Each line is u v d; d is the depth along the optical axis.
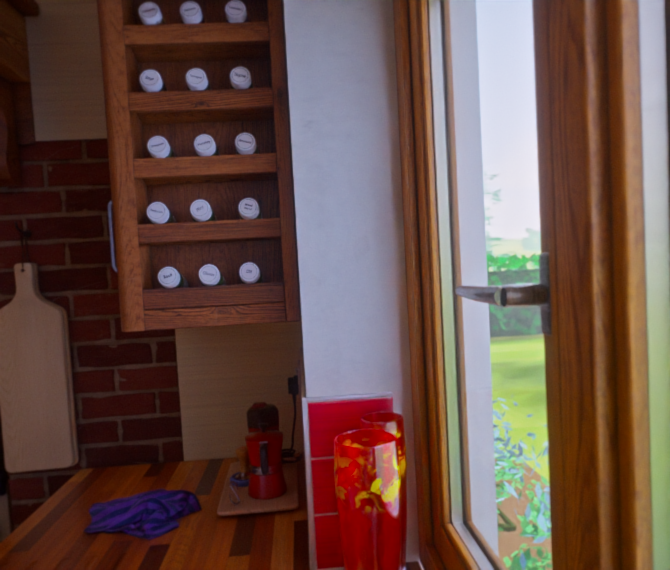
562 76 0.392
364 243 0.995
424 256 0.911
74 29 1.580
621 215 0.356
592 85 0.364
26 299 1.560
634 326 0.357
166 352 1.644
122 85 1.044
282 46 1.062
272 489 1.305
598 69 0.364
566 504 0.424
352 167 0.987
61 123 1.590
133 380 1.642
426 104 0.869
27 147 1.589
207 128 1.147
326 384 1.003
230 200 1.157
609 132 0.364
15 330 1.560
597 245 0.369
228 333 1.651
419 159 0.906
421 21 0.863
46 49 1.578
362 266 0.997
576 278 0.389
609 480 0.378
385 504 1.014
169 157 1.076
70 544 1.169
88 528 1.234
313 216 0.987
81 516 1.306
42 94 1.583
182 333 1.642
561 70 0.393
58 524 1.270
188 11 1.040
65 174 1.598
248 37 1.056
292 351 1.667
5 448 1.569
